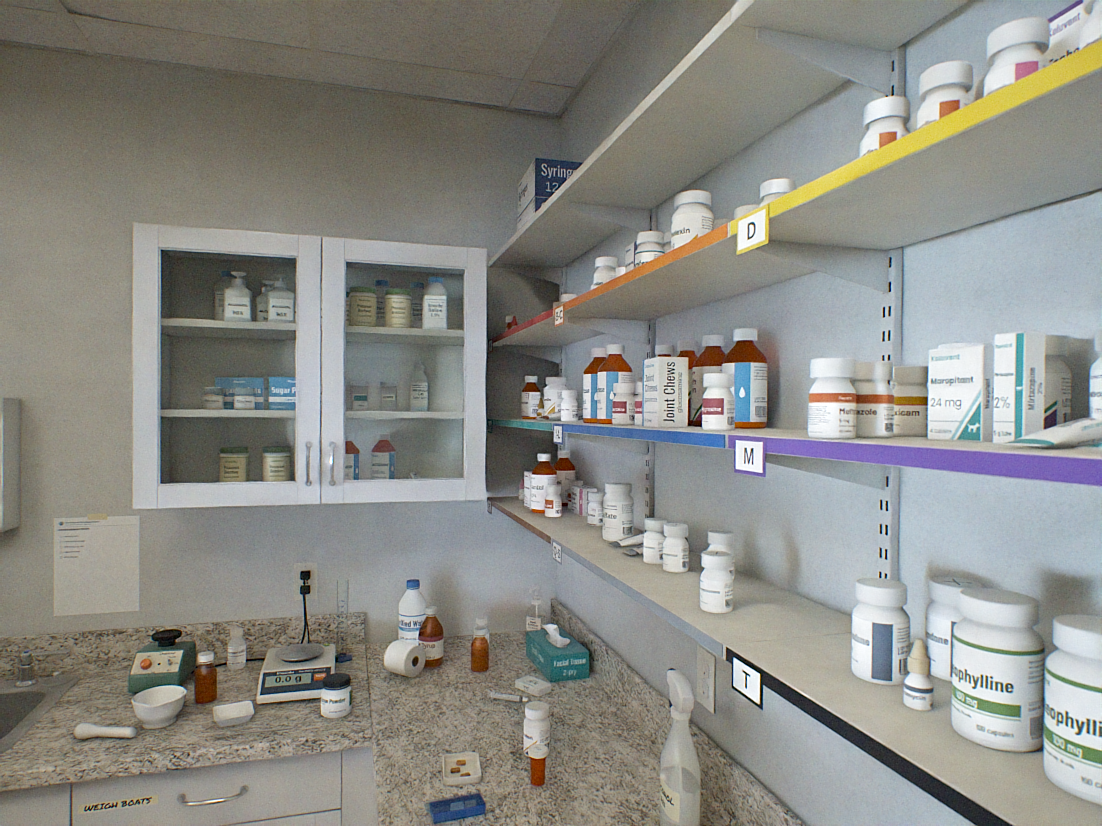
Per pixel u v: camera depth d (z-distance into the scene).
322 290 1.860
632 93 1.784
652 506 1.638
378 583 2.233
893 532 0.911
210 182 2.081
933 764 0.568
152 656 1.836
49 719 1.652
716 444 0.877
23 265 1.951
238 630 1.985
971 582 0.763
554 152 2.378
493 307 2.326
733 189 1.315
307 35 1.876
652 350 1.633
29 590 1.966
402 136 2.236
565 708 1.737
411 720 1.663
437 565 2.285
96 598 2.011
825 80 0.992
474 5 1.731
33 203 1.956
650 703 1.601
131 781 1.503
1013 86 0.488
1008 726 0.587
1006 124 0.515
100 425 2.009
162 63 2.029
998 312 0.779
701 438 0.914
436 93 2.213
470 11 1.757
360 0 1.714
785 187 0.996
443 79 2.119
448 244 2.281
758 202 1.234
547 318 1.621
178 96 2.054
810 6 0.812
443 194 2.275
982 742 0.598
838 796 1.027
